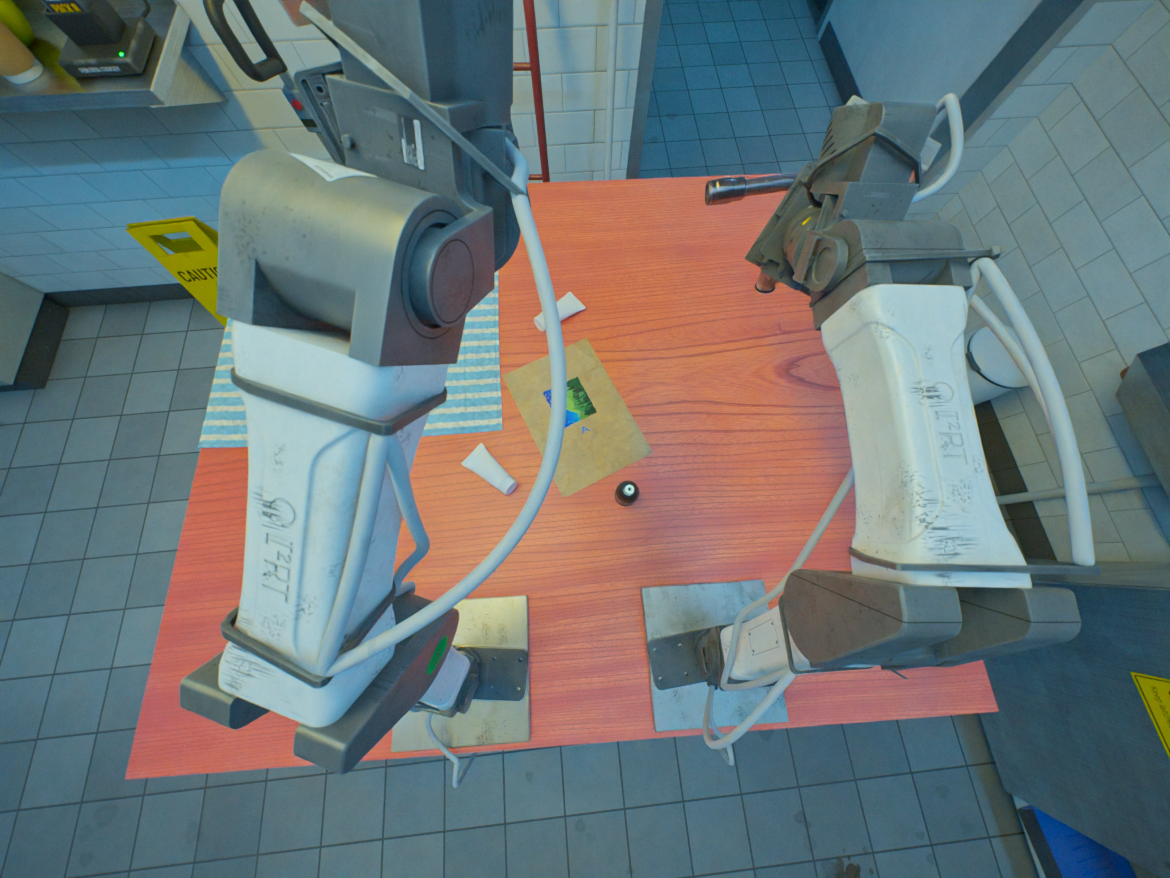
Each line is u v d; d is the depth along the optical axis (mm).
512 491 676
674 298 792
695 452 699
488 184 178
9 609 1422
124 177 1263
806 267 285
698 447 702
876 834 1261
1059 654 1010
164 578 1459
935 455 213
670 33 2381
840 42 2211
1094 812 966
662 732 576
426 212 132
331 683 179
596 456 694
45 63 836
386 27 127
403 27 126
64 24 776
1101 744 941
